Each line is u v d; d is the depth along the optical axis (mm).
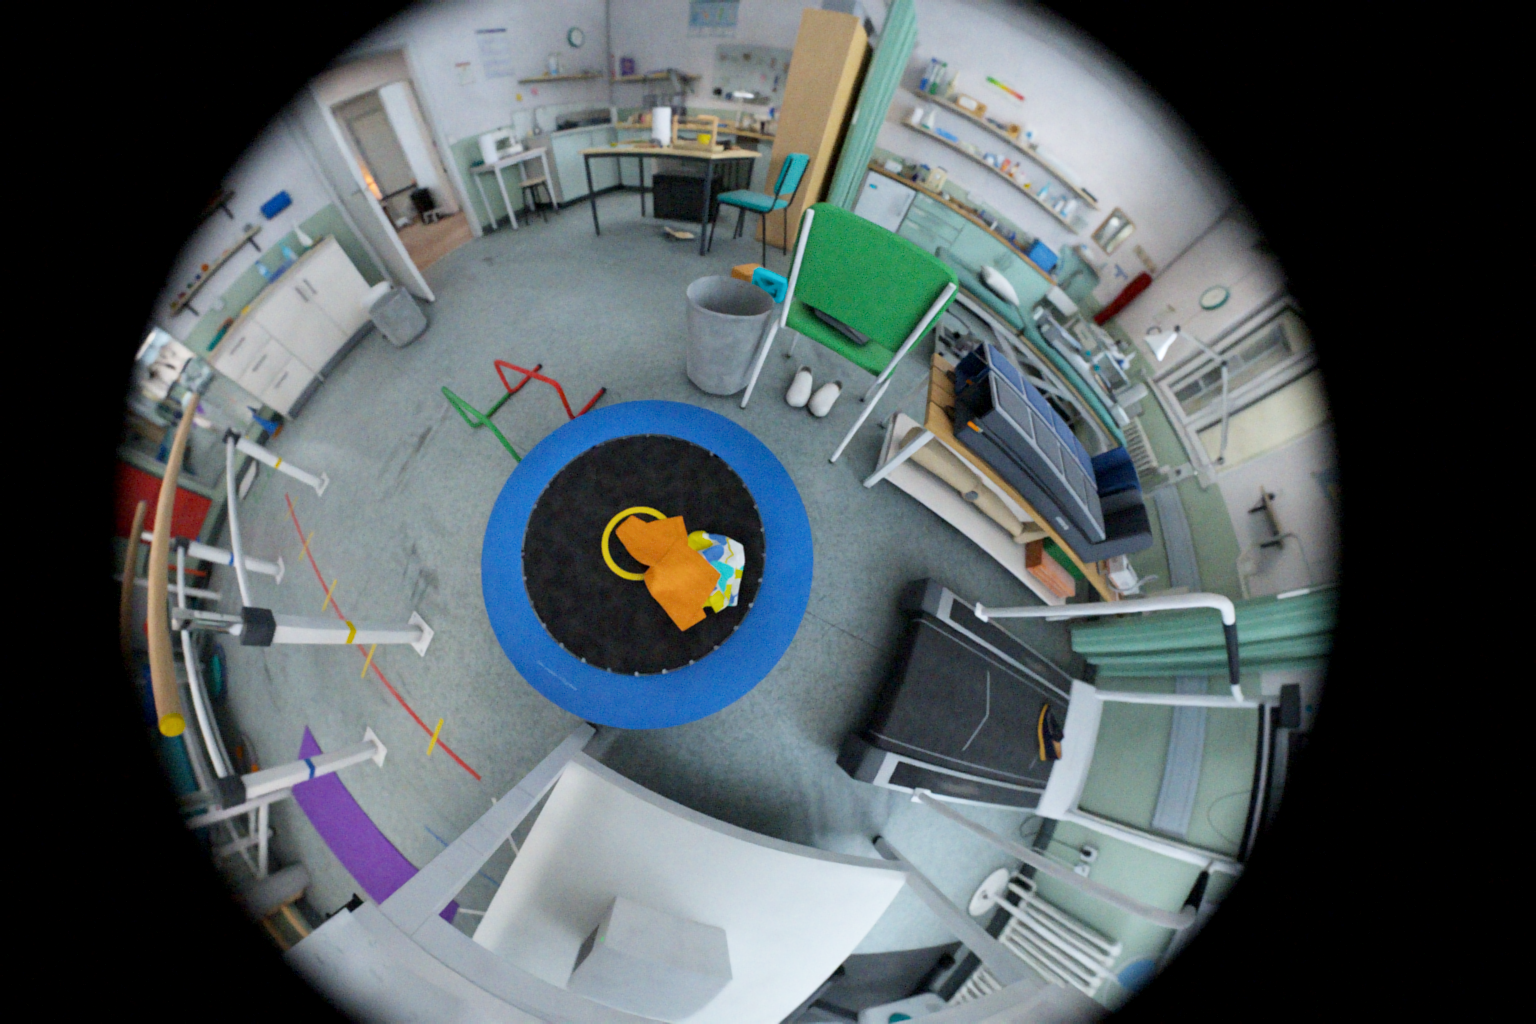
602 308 1319
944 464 962
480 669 752
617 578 719
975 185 1164
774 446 1145
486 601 636
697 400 1170
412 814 489
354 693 583
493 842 220
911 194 1422
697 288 882
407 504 865
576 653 648
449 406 1027
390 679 653
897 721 721
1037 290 1436
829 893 468
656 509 787
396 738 584
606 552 734
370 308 817
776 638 707
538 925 326
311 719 456
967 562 1115
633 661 663
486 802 598
